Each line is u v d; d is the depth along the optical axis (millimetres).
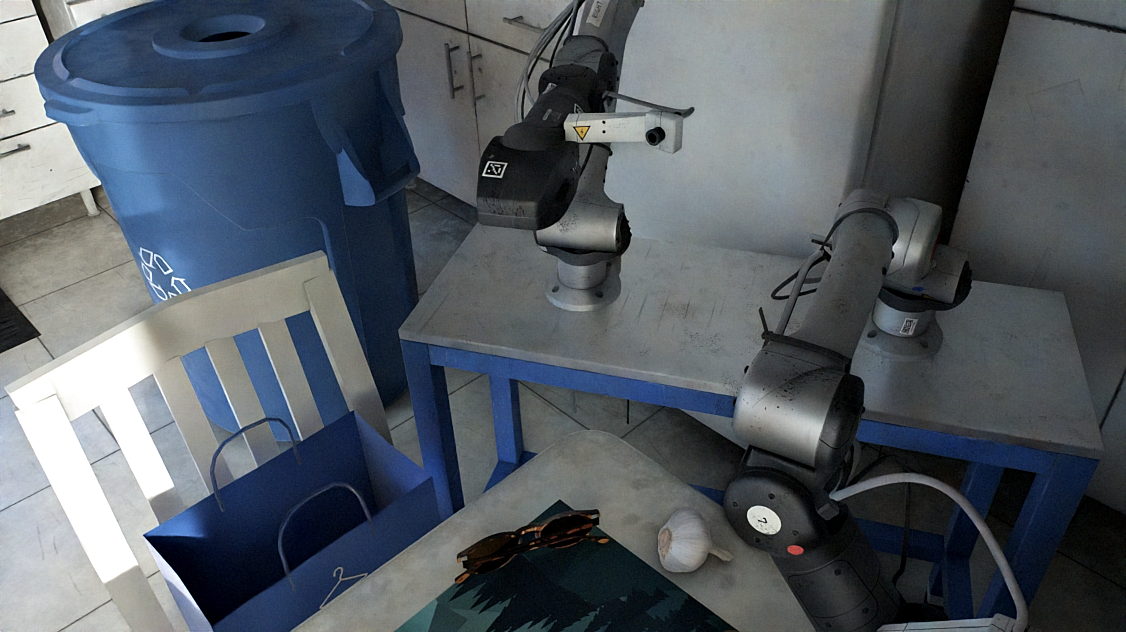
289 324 1791
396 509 963
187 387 1015
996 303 1137
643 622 789
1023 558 1046
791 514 570
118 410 967
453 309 1174
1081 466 944
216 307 1005
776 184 1486
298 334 1813
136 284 2561
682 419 2012
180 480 1920
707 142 1559
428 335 1131
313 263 1054
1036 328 1092
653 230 1771
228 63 1585
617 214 1099
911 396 1001
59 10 2532
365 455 1122
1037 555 1037
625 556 848
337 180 1658
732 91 1467
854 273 605
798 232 1496
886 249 621
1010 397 993
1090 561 1657
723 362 1063
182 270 1707
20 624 1639
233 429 2004
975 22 1450
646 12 1530
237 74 1538
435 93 2486
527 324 1140
